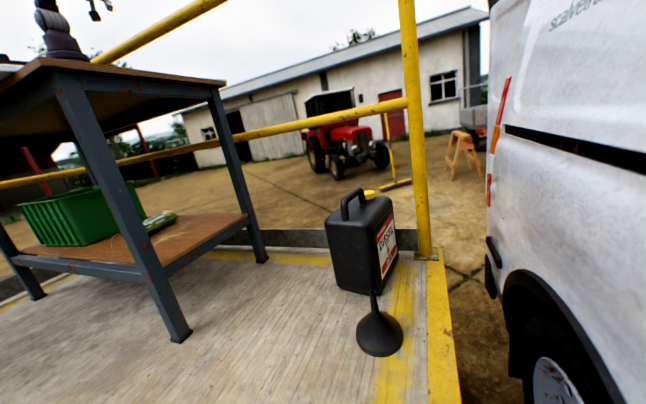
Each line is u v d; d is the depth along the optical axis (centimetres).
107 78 60.3
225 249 133.4
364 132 484.5
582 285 40.5
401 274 84.4
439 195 319.7
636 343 30.2
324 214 333.2
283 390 53.7
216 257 125.8
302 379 55.3
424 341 58.6
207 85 87.1
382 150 519.6
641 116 31.2
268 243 122.1
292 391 53.1
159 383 61.2
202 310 86.1
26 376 71.9
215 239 87.3
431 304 68.6
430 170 453.5
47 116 86.5
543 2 66.2
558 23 56.4
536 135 60.4
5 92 57.9
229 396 54.7
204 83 83.8
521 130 69.7
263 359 62.2
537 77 63.3
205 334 74.5
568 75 49.4
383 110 79.6
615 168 35.2
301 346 63.8
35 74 51.5
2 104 65.3
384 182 433.6
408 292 75.4
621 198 33.1
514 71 78.1
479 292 148.3
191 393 57.1
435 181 382.0
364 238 69.1
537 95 62.0
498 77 122.0
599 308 36.6
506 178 76.9
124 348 75.3
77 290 119.6
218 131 94.5
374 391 50.0
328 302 77.8
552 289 50.2
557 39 55.8
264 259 111.2
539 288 53.9
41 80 54.9
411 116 76.6
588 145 41.3
